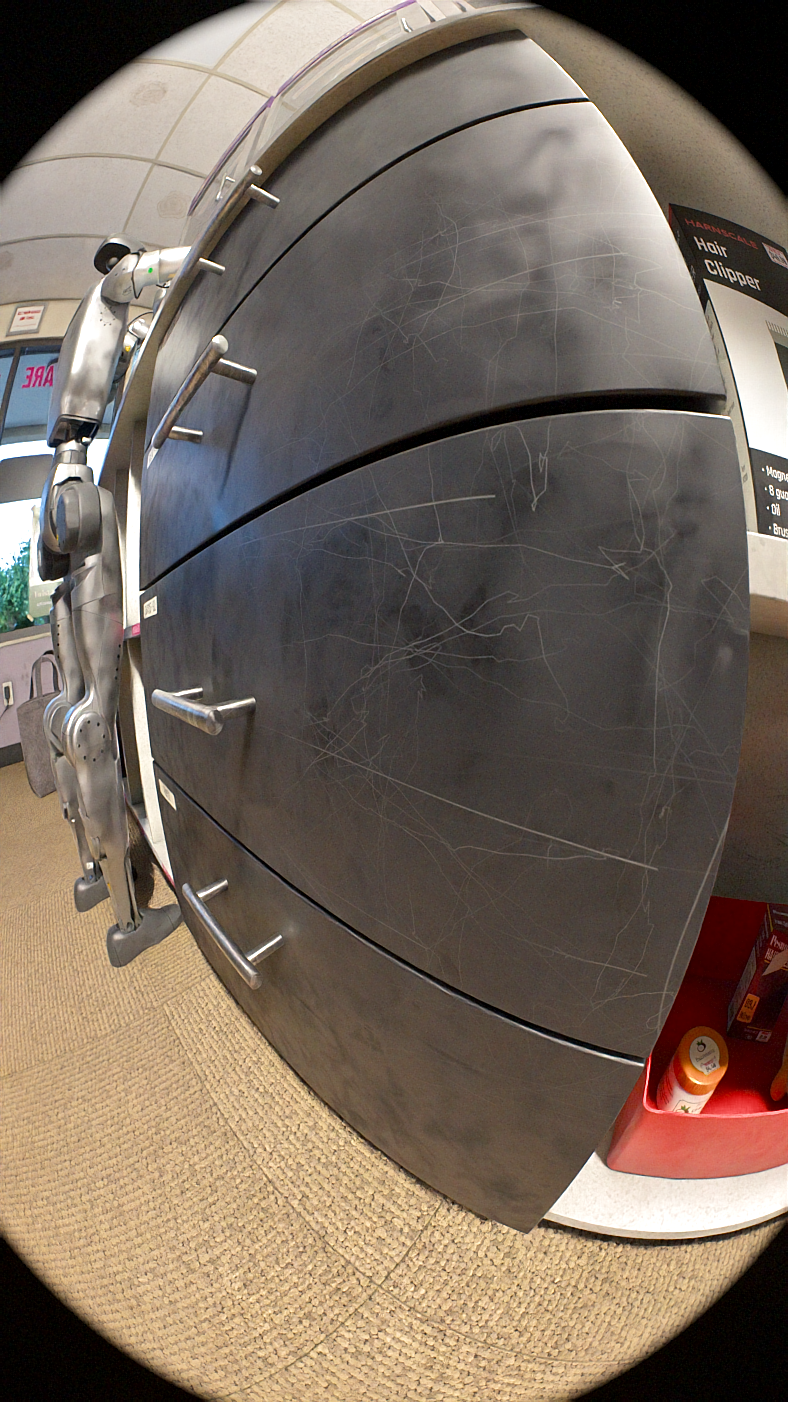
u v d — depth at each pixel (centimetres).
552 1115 12.1
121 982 45.4
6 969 32.7
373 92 8.2
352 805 17.8
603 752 10.1
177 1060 36.2
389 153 9.8
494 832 13.0
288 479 17.9
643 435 7.7
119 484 70.6
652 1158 12.5
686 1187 9.0
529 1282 11.8
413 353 12.1
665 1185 10.7
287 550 18.6
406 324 12.1
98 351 36.8
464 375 11.1
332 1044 23.7
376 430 13.9
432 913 15.4
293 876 22.6
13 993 29.6
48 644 155.4
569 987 11.4
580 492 9.4
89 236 65.9
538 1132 12.6
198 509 26.0
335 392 15.1
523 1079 13.1
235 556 22.4
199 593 26.9
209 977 52.5
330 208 13.2
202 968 54.0
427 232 10.3
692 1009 25.8
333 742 18.1
